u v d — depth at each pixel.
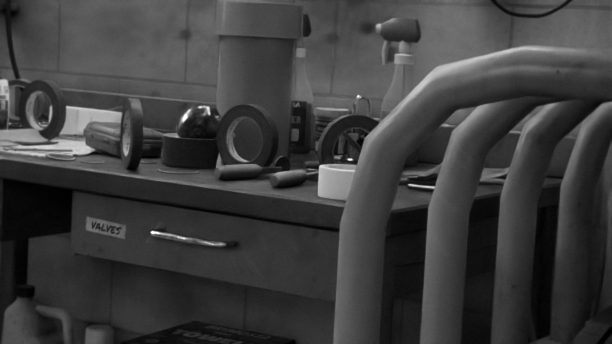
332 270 1.965
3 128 2.635
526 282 1.922
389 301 1.956
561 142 2.443
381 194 1.531
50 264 3.281
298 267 2.000
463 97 1.459
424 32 2.639
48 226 2.477
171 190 2.102
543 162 1.892
